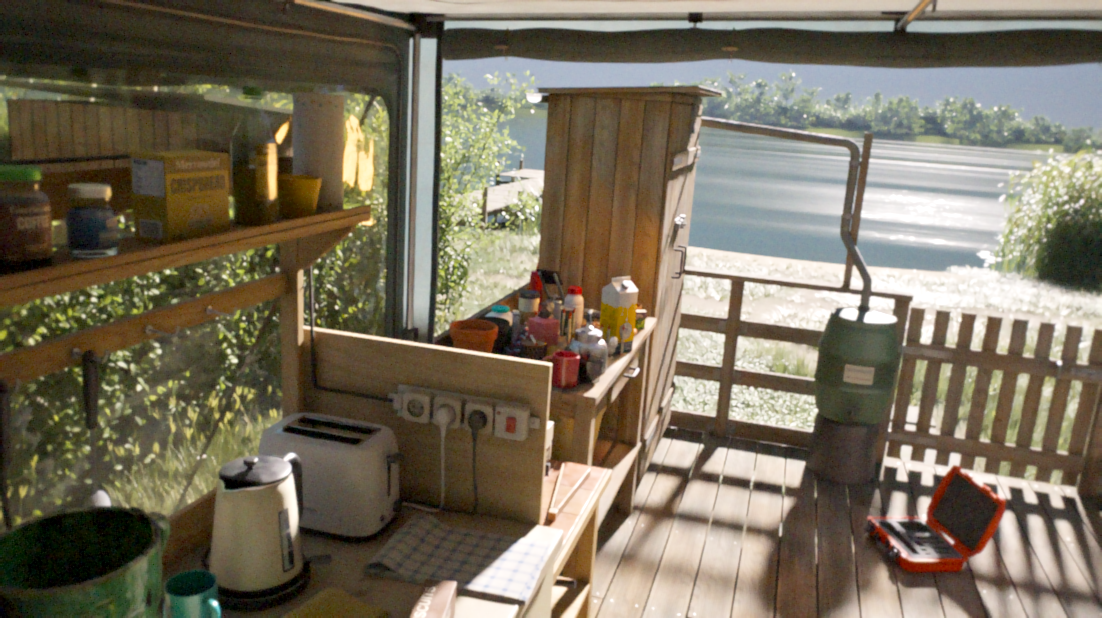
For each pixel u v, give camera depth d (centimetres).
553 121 360.0
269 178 147.5
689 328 459.1
